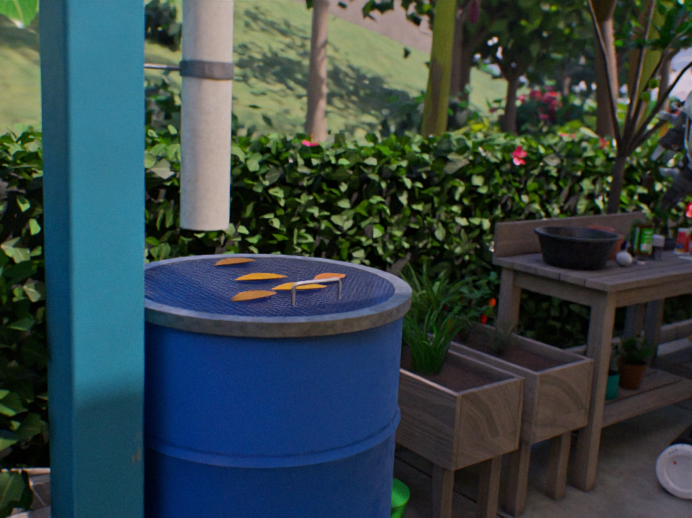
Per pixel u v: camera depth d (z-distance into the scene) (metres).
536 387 2.666
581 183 4.509
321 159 3.424
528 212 4.383
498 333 2.944
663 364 4.081
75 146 1.134
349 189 3.588
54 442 1.284
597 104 11.930
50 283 1.236
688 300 5.631
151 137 3.357
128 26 1.150
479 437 2.529
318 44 12.623
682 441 3.046
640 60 3.911
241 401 1.294
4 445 1.230
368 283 1.568
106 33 1.132
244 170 3.188
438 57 6.890
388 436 1.456
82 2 1.104
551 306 4.638
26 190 2.741
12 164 2.658
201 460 1.317
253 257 1.769
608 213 4.085
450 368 2.803
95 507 1.256
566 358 2.918
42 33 1.173
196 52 1.216
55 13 1.122
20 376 1.291
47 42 1.158
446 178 3.919
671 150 2.954
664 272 3.108
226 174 1.275
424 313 3.275
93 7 1.115
